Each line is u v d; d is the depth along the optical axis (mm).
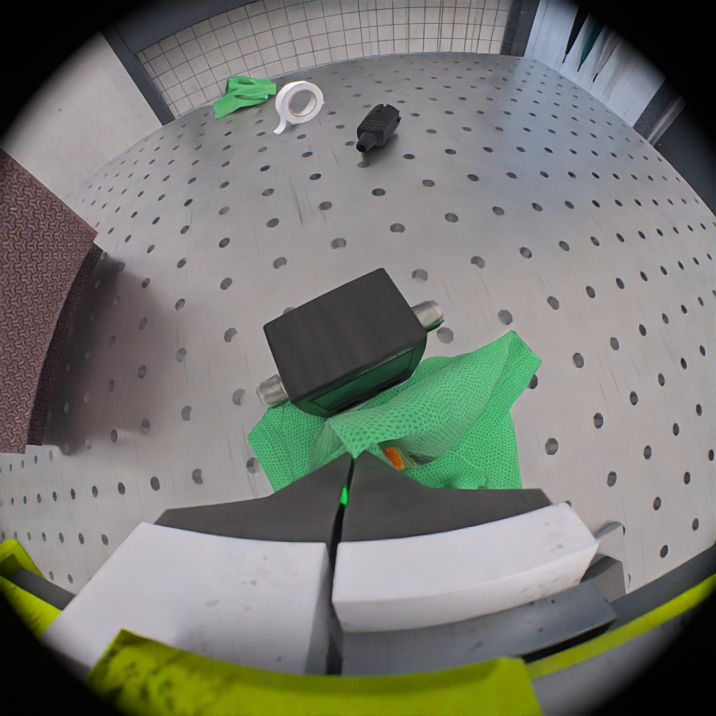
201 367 214
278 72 582
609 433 167
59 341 240
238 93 322
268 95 349
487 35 506
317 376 119
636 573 129
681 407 159
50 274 189
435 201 236
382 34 510
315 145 278
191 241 255
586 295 198
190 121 363
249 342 215
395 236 228
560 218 222
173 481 192
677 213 215
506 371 188
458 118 278
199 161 303
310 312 127
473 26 482
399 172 250
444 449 129
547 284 204
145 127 580
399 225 234
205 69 492
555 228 219
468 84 314
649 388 170
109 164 380
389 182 247
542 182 237
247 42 457
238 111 342
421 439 108
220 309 226
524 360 186
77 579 168
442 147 259
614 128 272
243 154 291
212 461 194
